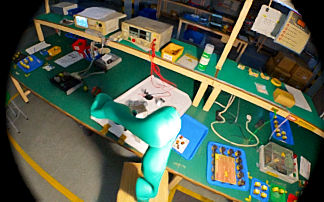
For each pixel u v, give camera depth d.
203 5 5.089
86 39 1.900
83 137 1.720
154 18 4.115
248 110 1.455
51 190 1.254
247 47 4.961
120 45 1.250
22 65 1.316
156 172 0.469
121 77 1.463
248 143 1.169
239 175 0.918
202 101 1.425
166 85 1.443
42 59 1.462
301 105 1.093
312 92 3.206
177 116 0.382
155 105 1.237
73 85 1.209
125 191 0.849
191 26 4.835
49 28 3.602
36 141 1.550
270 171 0.970
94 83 1.339
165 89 1.402
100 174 1.476
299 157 1.145
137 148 0.949
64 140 1.643
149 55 1.174
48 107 1.905
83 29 1.340
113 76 1.453
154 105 1.235
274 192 0.901
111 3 6.051
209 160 1.009
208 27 3.207
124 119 0.410
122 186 0.865
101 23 1.202
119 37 1.281
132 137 0.998
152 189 0.600
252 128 1.293
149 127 0.338
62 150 1.558
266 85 1.193
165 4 5.638
